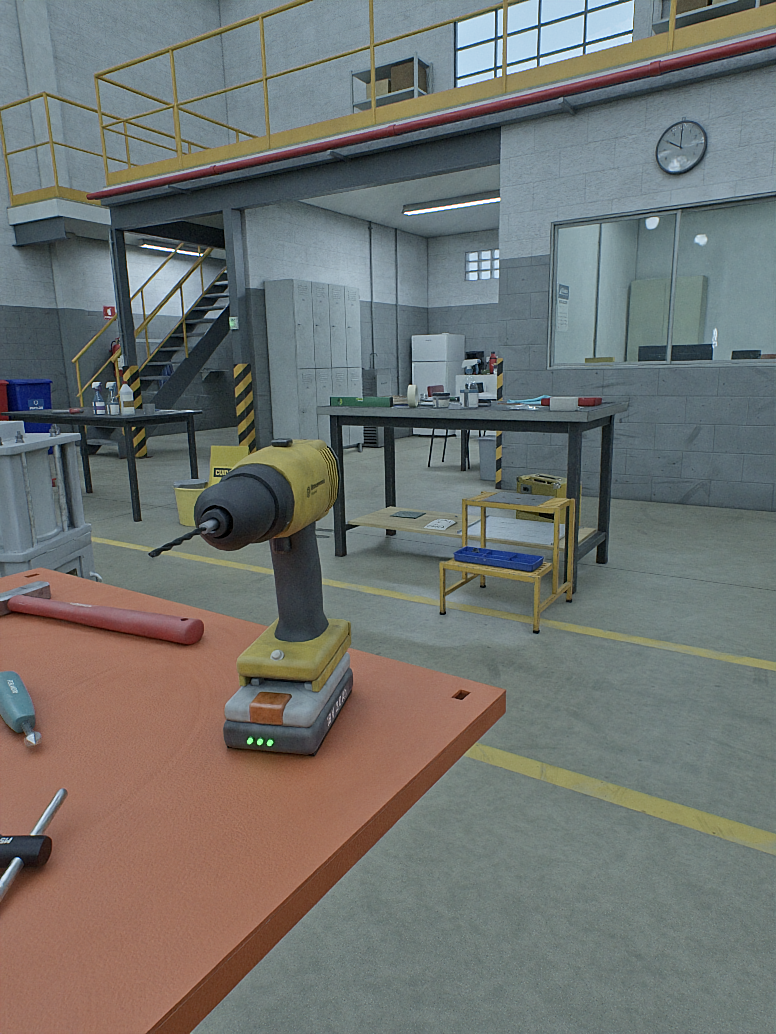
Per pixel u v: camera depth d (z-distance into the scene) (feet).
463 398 11.018
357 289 26.585
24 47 28.681
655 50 15.581
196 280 37.331
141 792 1.595
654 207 16.017
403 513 13.463
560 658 8.400
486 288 32.172
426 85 31.629
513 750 6.456
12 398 27.921
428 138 18.307
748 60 14.336
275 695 1.746
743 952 4.282
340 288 25.675
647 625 9.380
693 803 5.667
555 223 17.274
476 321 32.740
